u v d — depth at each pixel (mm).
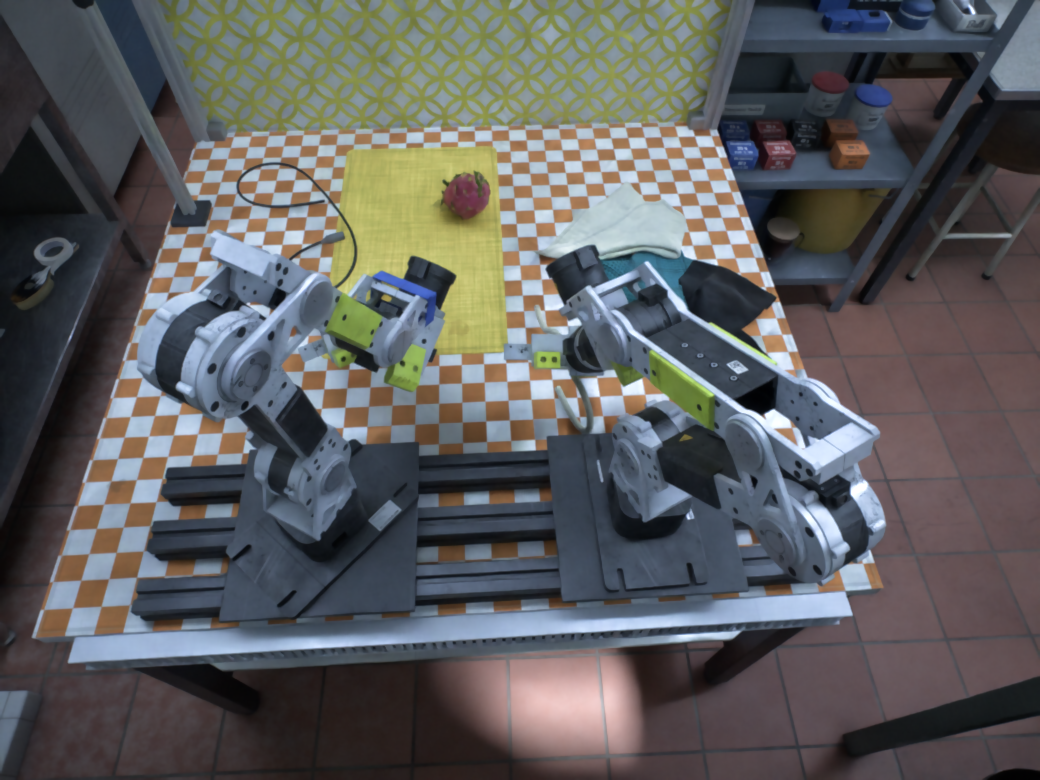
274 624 822
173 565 858
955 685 1462
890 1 1381
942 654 1498
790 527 509
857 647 1503
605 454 896
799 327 2019
